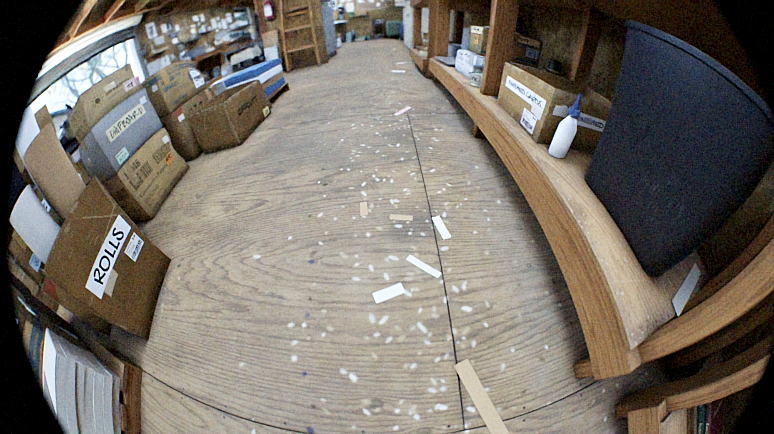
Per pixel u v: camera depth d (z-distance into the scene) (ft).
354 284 1.554
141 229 1.916
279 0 4.803
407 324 1.372
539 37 2.830
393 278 1.583
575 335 1.214
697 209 0.392
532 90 1.462
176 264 1.597
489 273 1.588
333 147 2.715
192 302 1.370
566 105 1.272
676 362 0.666
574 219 1.078
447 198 2.086
